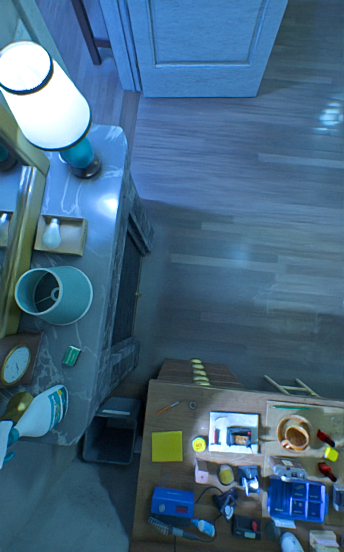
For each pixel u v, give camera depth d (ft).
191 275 6.091
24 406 2.364
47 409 2.061
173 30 5.183
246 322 5.932
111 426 5.592
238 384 3.904
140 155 6.542
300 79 6.870
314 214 6.316
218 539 3.036
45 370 2.464
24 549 2.851
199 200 6.367
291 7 7.207
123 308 4.671
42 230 2.628
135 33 5.218
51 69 1.663
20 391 2.436
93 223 2.680
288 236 6.234
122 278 4.377
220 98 6.785
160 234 6.240
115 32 5.417
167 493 3.009
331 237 6.231
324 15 7.173
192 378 3.889
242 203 6.357
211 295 6.022
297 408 3.218
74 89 1.912
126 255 4.500
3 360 1.989
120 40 5.569
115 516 3.428
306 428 3.165
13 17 2.189
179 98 6.783
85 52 6.987
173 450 3.159
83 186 2.740
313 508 3.062
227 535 3.042
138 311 5.966
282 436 3.157
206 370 4.687
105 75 6.882
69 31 7.090
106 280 2.593
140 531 3.048
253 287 6.051
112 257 2.680
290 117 6.708
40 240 2.610
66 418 2.401
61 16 7.156
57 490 3.793
